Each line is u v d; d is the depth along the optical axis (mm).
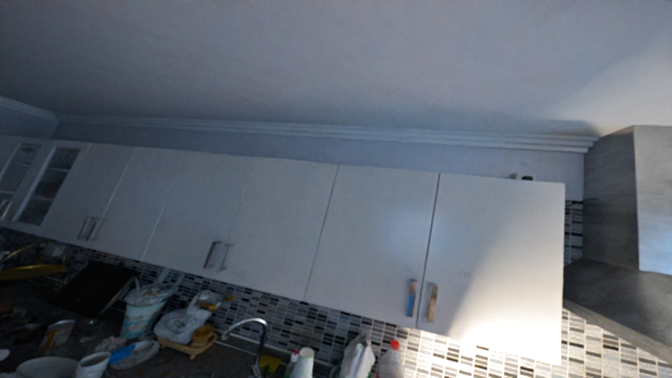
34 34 711
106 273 1237
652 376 730
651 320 508
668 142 727
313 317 987
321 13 490
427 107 835
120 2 535
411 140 1090
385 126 1069
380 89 757
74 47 754
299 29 543
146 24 597
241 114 1169
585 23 432
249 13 516
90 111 1492
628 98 632
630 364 748
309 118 1098
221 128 1356
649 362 740
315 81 762
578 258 851
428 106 827
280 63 688
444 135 1038
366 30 519
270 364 902
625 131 784
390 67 637
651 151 730
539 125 856
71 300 1150
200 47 663
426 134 1057
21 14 625
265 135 1299
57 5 572
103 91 1110
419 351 876
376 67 646
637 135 750
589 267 776
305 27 534
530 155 981
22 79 1097
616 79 566
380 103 853
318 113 1023
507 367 810
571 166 937
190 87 936
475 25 468
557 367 782
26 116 1575
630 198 721
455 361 845
